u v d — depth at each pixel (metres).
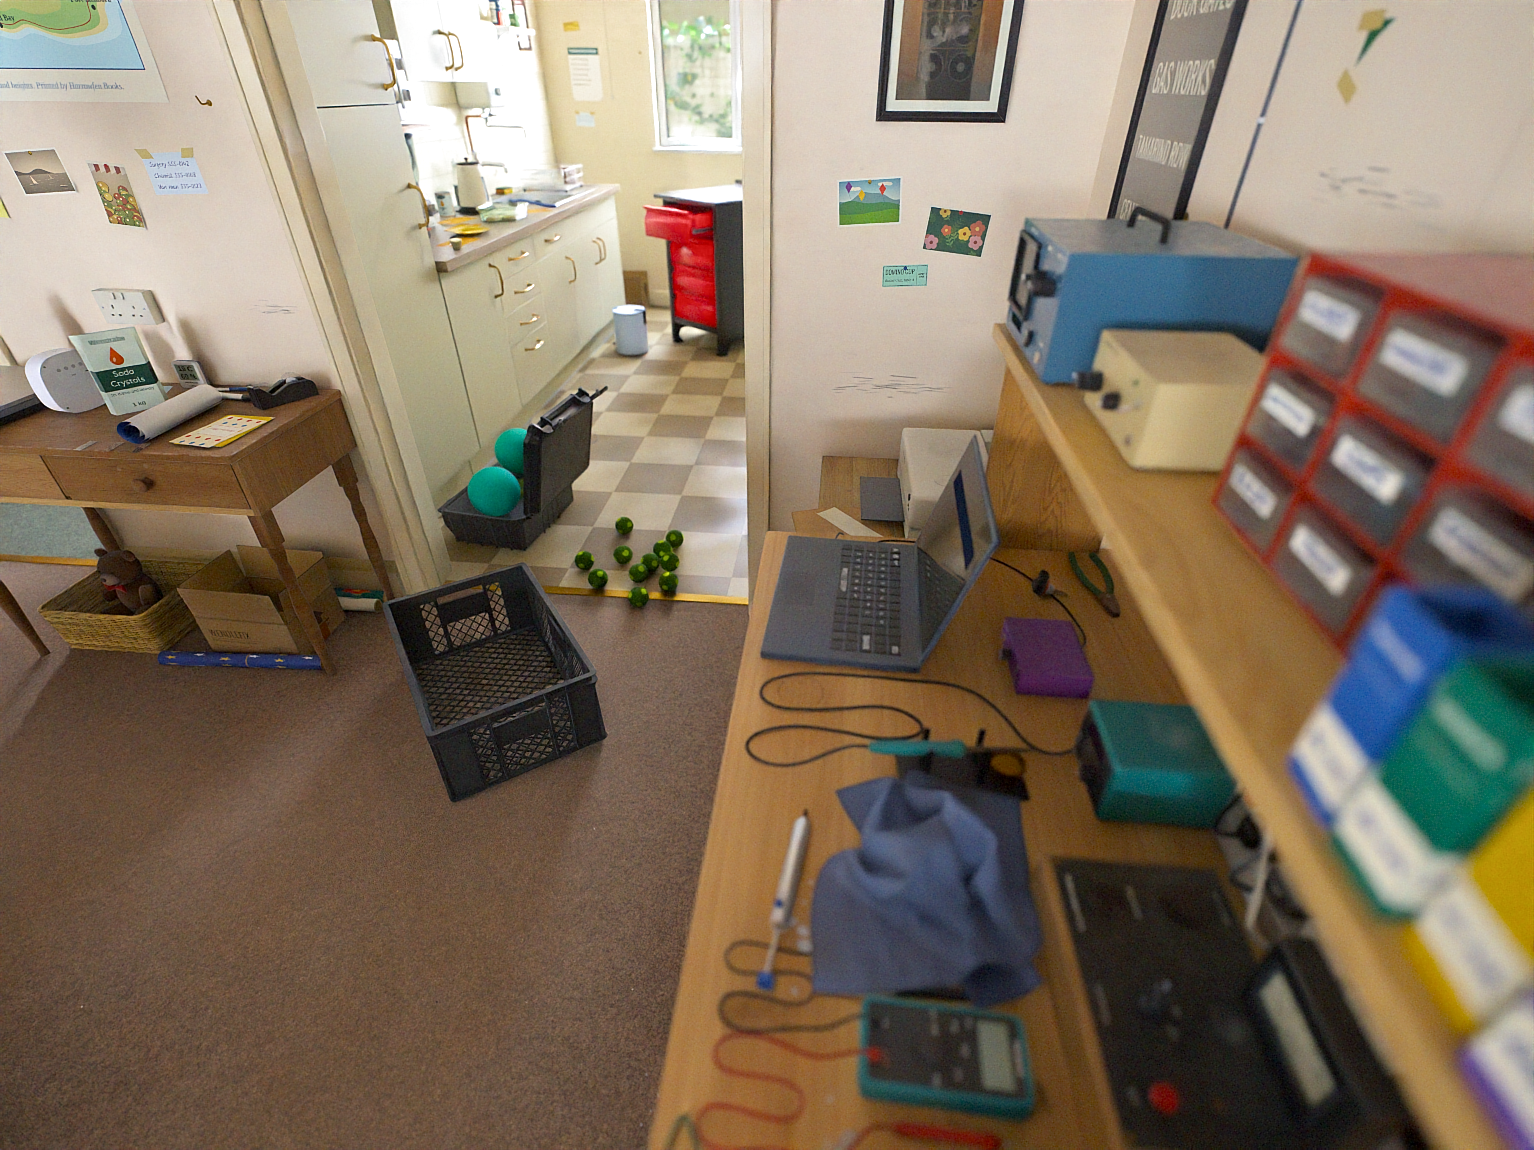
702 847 1.686
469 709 2.041
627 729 1.990
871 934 0.710
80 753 1.906
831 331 1.870
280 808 1.767
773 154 1.656
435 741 1.664
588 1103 1.263
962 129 1.597
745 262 1.779
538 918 1.540
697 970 0.682
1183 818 0.800
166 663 2.179
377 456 2.183
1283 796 0.372
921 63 1.533
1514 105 0.609
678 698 2.092
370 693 2.100
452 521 2.724
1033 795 0.853
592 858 1.660
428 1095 1.271
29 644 2.270
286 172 1.756
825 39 1.528
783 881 0.741
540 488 2.555
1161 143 1.278
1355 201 0.792
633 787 1.827
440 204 3.514
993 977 0.669
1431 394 0.438
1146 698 0.989
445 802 1.785
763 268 1.780
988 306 1.801
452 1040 1.344
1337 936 0.323
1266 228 0.956
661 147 5.120
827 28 1.518
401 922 1.531
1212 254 0.784
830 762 0.892
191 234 1.875
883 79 1.548
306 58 2.005
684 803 1.788
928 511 1.536
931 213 1.695
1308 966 0.535
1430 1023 0.282
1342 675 0.351
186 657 2.170
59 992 1.409
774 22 1.520
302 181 1.791
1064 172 1.626
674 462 3.384
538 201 4.104
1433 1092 0.270
